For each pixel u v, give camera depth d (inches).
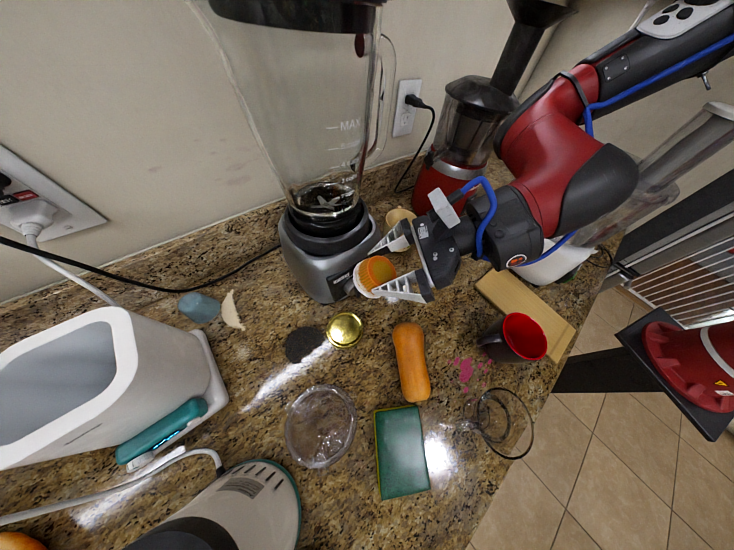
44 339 7.25
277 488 8.56
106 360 9.42
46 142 7.39
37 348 7.14
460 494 10.59
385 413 11.34
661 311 20.80
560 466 38.97
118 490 8.36
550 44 24.60
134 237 11.45
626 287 34.26
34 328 10.46
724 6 7.31
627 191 7.66
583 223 8.43
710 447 43.56
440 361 14.58
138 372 7.25
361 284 11.67
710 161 19.96
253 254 17.47
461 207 20.35
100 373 9.44
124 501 8.87
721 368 14.31
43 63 6.34
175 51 7.99
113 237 10.78
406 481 9.80
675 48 8.05
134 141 8.95
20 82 6.29
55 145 7.58
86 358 8.68
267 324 14.53
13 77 6.16
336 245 11.86
